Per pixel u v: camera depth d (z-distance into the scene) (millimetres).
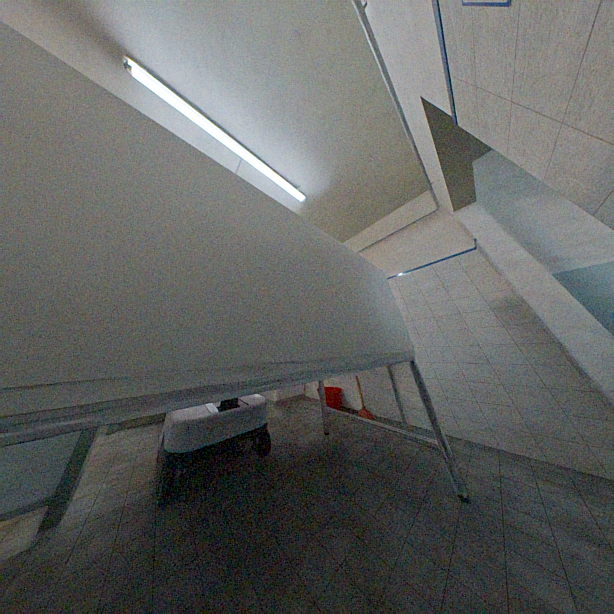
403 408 1244
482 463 777
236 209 411
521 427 840
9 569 450
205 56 792
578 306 727
